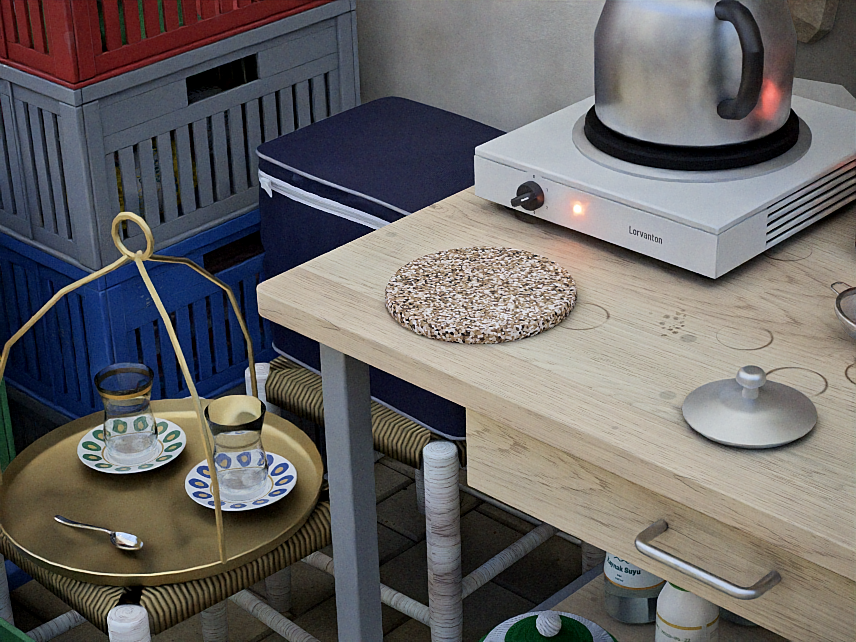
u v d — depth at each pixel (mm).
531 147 1647
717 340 1446
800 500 1247
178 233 2084
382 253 1601
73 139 1946
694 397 1351
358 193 1875
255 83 2101
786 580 1288
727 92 1552
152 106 2002
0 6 1960
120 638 1661
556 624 1695
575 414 1354
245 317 2208
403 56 2262
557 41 2079
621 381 1394
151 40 1974
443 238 1623
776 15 1562
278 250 2004
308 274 1569
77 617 1974
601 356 1429
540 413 1358
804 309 1487
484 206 1680
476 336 1447
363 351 1476
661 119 1570
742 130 1574
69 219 2131
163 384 2205
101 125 1960
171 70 2000
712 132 1568
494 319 1462
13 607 2219
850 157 1612
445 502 1910
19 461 1870
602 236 1581
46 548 1754
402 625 2164
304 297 1532
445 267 1546
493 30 2141
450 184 1876
